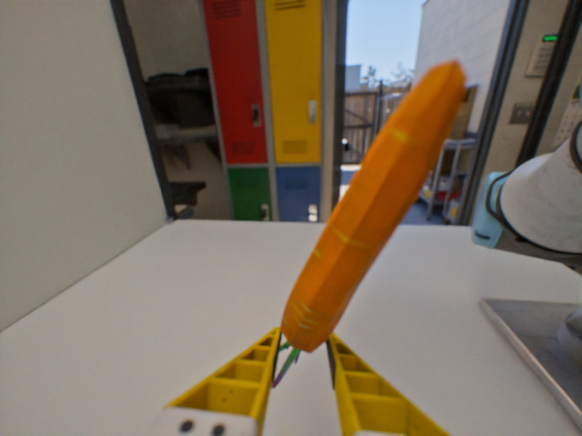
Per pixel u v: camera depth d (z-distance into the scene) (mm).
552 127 1286
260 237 588
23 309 368
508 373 252
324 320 101
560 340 265
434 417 219
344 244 80
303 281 100
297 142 1248
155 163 643
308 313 101
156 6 1366
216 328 330
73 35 433
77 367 284
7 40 342
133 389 257
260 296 387
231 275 445
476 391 238
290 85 1146
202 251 536
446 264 443
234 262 487
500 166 1405
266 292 395
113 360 291
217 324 336
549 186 156
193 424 68
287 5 1022
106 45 499
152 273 464
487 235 242
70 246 436
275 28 1064
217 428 67
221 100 1227
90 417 233
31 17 370
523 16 1127
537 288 371
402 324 320
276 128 1237
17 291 360
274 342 125
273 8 1036
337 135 1526
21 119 361
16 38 352
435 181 2558
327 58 1332
